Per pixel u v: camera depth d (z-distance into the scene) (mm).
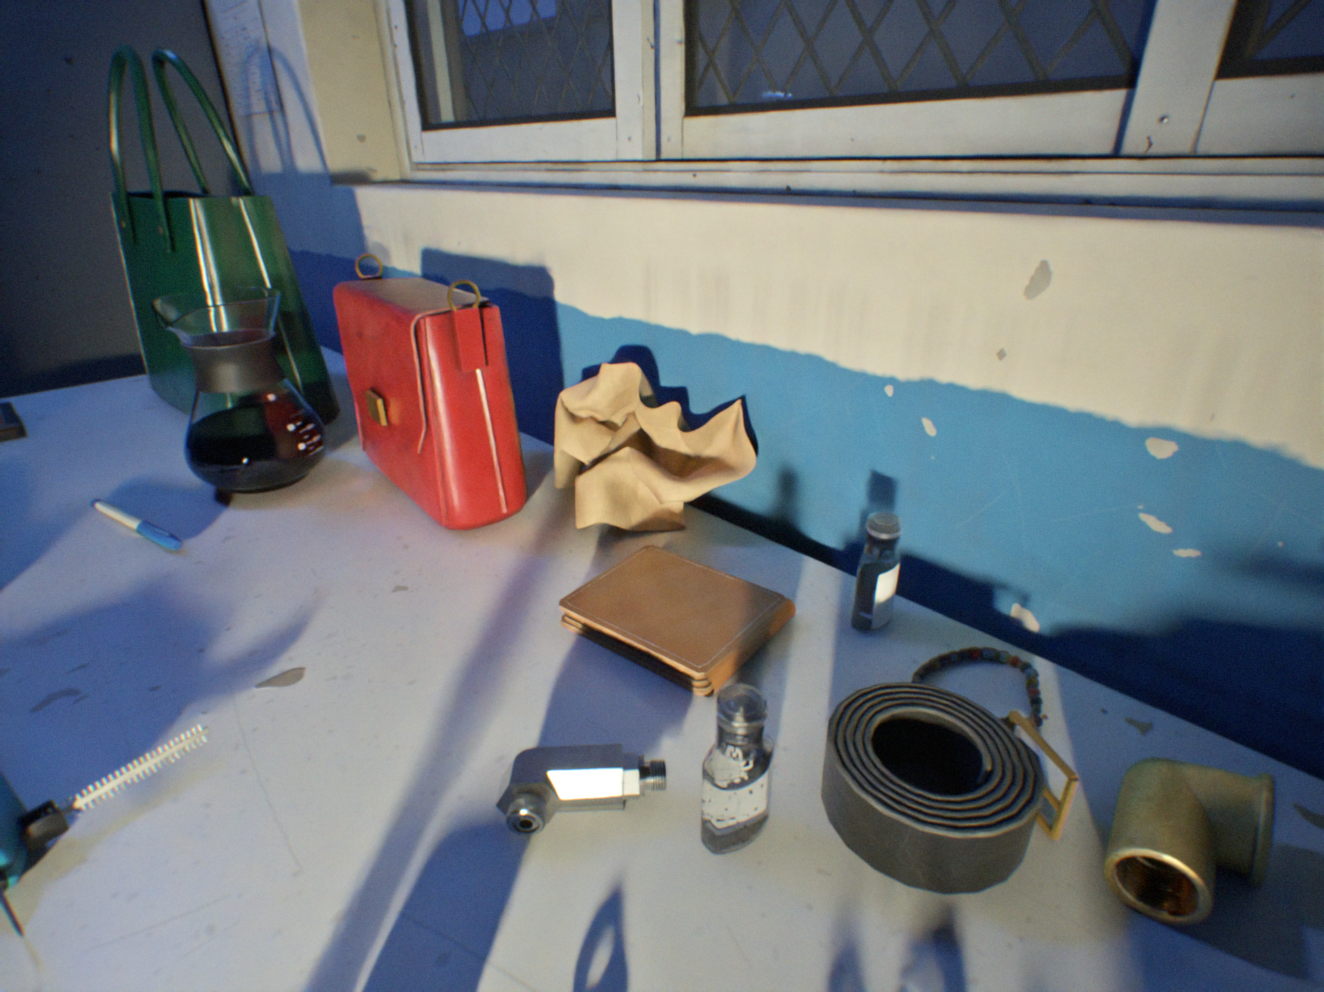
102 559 530
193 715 379
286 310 726
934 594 491
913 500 480
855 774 294
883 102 577
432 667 412
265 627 450
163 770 345
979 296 407
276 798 329
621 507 559
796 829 310
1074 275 369
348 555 531
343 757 351
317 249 1112
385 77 1005
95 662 420
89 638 442
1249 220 331
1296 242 304
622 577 469
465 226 781
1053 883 286
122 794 332
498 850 303
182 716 378
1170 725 364
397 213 885
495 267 763
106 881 292
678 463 604
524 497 581
